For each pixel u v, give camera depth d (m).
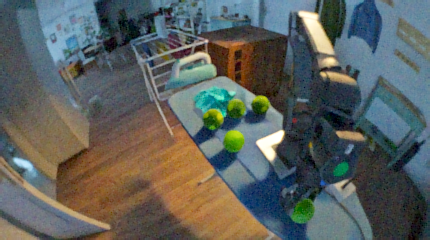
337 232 0.247
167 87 0.756
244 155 0.458
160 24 4.449
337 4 1.017
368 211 0.785
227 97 0.632
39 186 1.010
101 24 4.481
